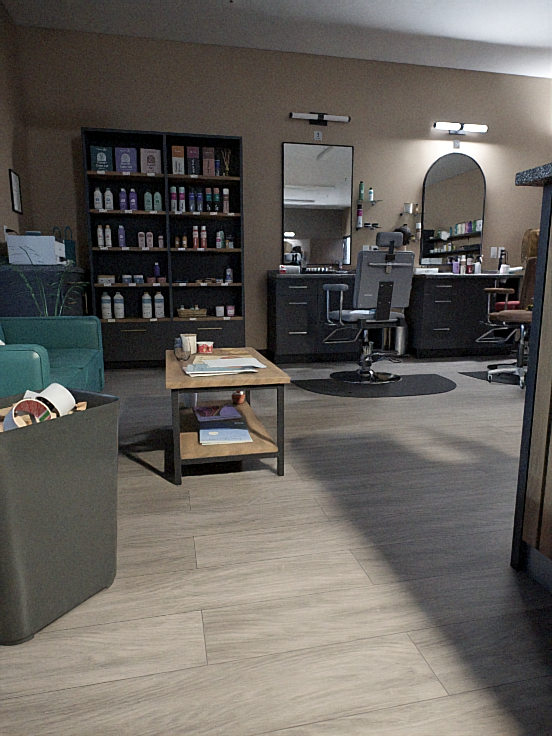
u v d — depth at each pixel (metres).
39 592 1.101
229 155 4.637
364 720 0.901
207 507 1.750
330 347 4.769
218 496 1.839
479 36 4.325
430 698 0.948
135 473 2.060
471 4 3.823
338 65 4.723
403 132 4.971
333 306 4.705
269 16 3.989
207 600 1.240
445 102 5.013
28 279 3.384
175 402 1.878
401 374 4.211
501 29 4.206
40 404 1.095
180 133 4.246
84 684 0.983
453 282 4.935
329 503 1.778
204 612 1.196
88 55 4.258
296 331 4.668
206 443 2.030
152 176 4.265
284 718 0.906
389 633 1.123
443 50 4.587
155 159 4.310
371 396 3.390
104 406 1.188
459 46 4.510
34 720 0.903
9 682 0.989
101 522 1.232
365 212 5.027
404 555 1.441
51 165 4.340
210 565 1.393
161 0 3.757
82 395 1.347
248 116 4.626
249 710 0.923
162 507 1.750
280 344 4.656
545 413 1.232
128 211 4.269
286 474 2.045
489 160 5.223
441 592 1.270
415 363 4.766
